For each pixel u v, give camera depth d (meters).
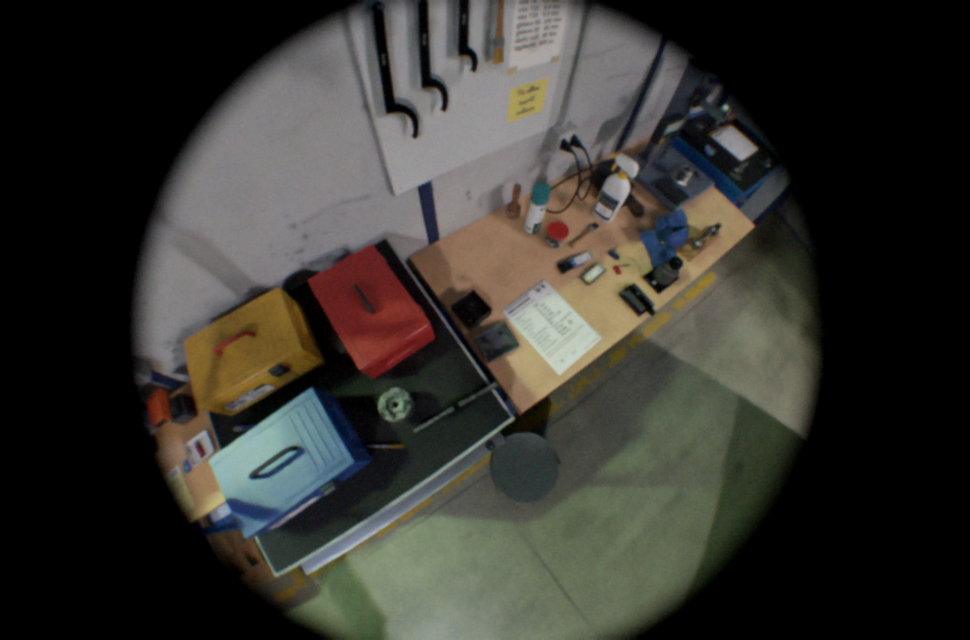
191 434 0.821
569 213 1.230
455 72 0.643
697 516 1.581
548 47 0.708
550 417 1.796
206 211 0.570
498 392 1.646
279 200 0.666
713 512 1.586
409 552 1.510
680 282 1.120
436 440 0.752
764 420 1.791
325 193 0.729
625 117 1.205
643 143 1.431
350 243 0.916
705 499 1.617
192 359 0.679
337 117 0.596
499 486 1.352
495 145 0.912
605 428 1.776
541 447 1.419
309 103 0.538
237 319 0.722
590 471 1.684
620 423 1.788
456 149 0.839
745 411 1.816
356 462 0.629
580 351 1.006
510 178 1.121
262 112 0.495
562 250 1.159
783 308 2.122
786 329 2.052
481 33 0.590
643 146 1.422
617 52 0.860
